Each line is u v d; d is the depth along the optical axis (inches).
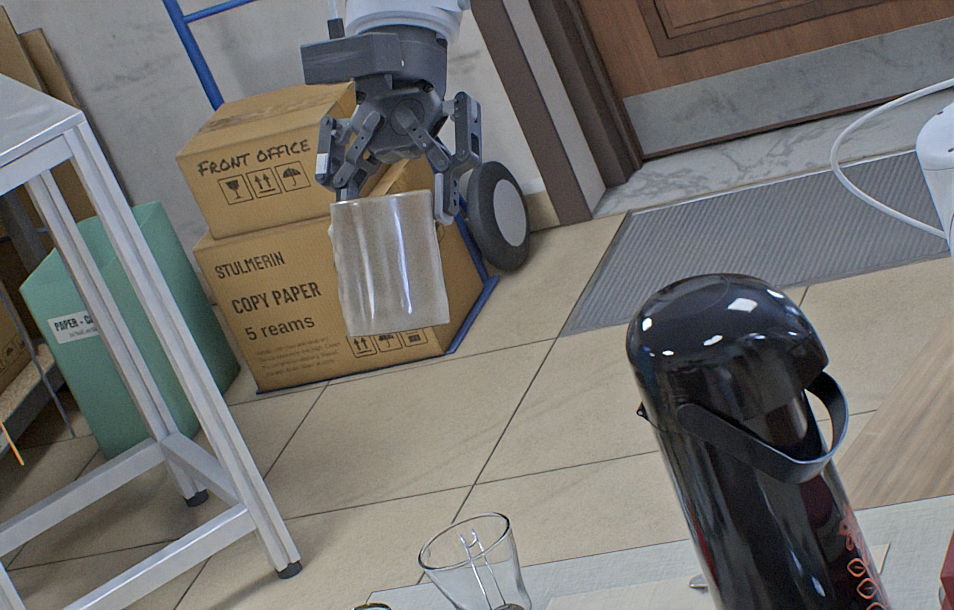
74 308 193.70
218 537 169.37
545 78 202.82
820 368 77.54
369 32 86.77
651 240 196.55
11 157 158.99
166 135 212.67
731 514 78.69
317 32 203.95
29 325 219.54
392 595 99.94
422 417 185.30
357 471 181.83
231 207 192.35
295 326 195.08
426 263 87.36
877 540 90.30
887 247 180.50
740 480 78.14
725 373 76.79
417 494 175.46
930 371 111.23
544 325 190.76
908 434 107.43
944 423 107.09
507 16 197.96
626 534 160.26
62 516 182.83
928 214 182.49
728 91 204.57
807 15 199.32
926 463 104.94
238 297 195.33
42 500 183.36
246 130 190.78
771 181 197.46
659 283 189.50
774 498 78.40
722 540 79.30
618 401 175.93
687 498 79.42
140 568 168.28
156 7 207.18
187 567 168.90
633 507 162.81
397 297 86.89
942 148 101.21
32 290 194.00
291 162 188.67
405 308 86.93
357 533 173.84
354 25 90.53
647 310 78.37
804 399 79.00
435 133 89.90
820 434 79.65
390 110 90.21
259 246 192.54
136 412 196.67
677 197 201.64
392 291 86.88
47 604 182.34
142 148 213.96
